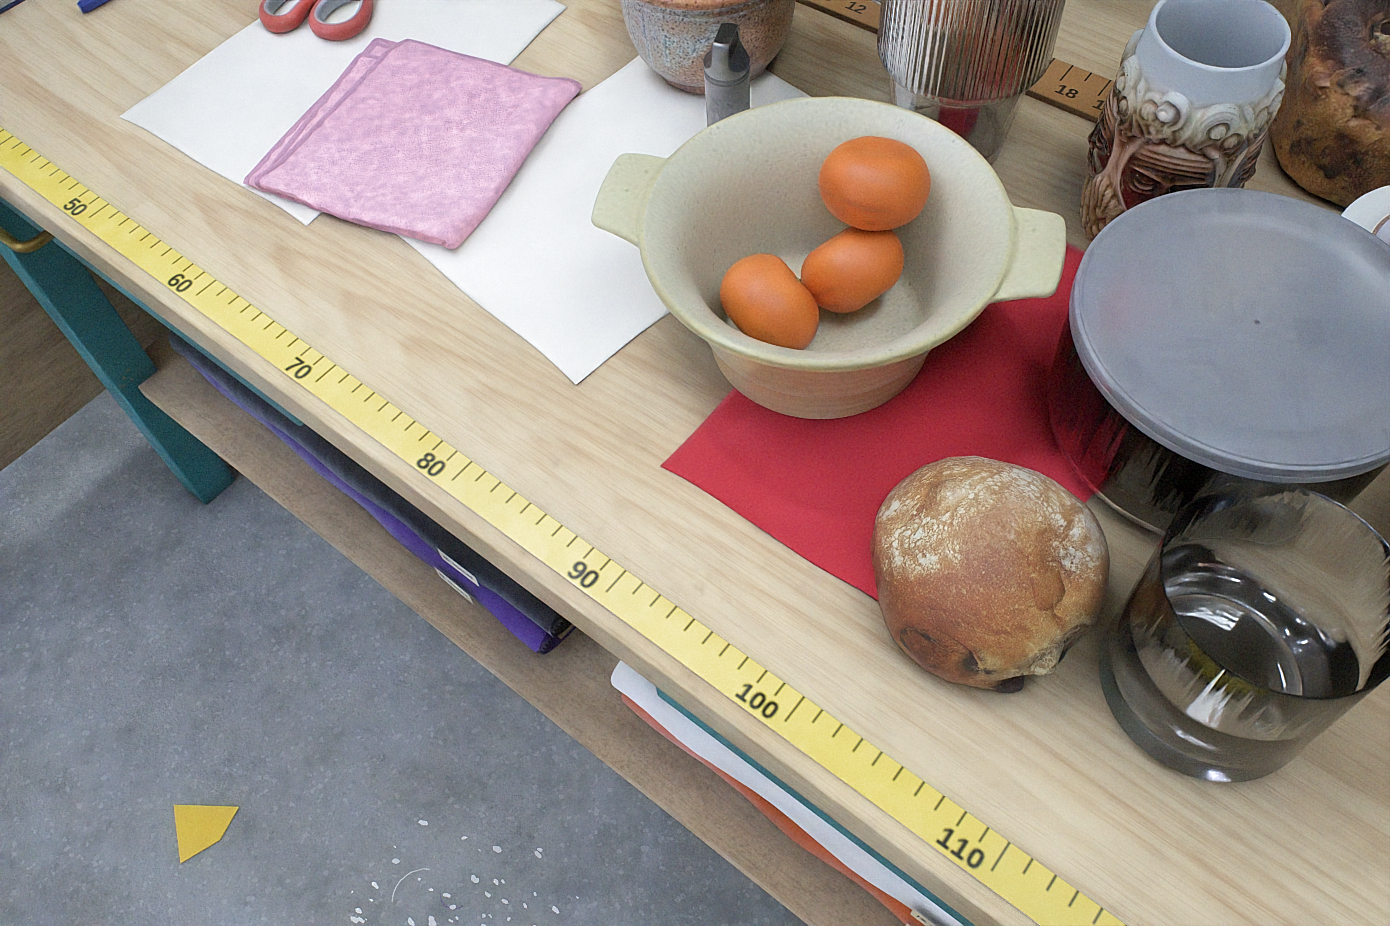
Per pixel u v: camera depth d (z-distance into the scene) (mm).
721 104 637
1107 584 488
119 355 1281
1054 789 471
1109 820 464
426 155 680
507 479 565
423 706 1351
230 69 745
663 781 1047
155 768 1325
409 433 581
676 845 1251
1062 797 469
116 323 1256
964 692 495
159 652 1404
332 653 1393
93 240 668
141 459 1562
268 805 1295
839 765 479
